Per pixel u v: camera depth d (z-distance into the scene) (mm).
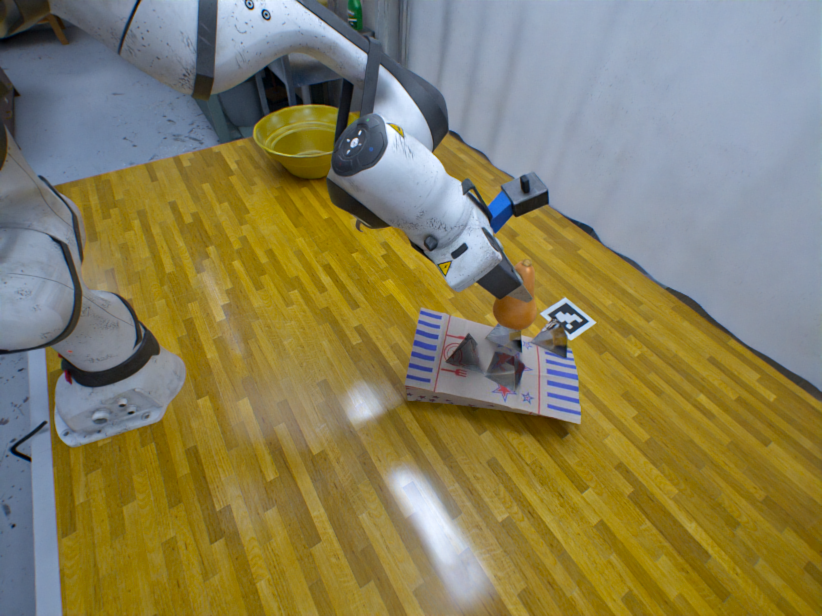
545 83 1038
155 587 560
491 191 1212
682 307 929
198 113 2977
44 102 3019
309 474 664
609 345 853
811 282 727
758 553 609
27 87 3179
